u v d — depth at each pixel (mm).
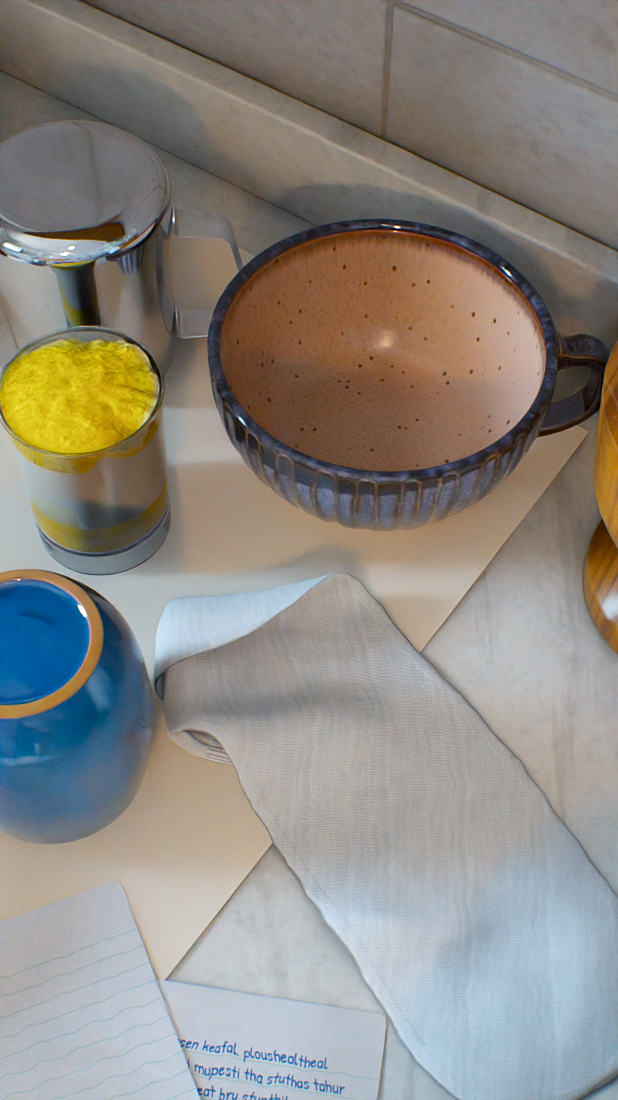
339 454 630
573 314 662
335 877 533
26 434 541
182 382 670
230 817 548
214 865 537
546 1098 488
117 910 526
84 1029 500
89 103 773
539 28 584
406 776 557
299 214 732
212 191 746
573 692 582
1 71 802
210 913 526
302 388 650
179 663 567
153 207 588
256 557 616
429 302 648
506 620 601
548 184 643
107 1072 491
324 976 515
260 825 546
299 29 667
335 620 595
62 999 505
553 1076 490
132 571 611
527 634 597
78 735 476
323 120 689
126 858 538
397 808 549
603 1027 502
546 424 628
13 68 792
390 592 606
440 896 527
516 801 552
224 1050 498
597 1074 492
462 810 550
